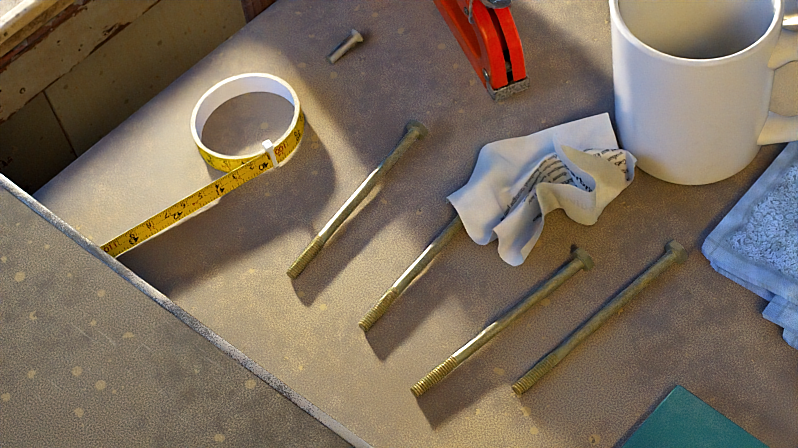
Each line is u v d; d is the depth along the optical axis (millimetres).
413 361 648
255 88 753
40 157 961
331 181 714
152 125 752
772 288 629
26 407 576
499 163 688
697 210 674
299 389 647
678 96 624
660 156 667
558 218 683
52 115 947
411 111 733
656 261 661
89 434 566
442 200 698
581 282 660
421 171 710
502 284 665
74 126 969
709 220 670
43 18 777
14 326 599
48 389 580
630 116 662
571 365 636
